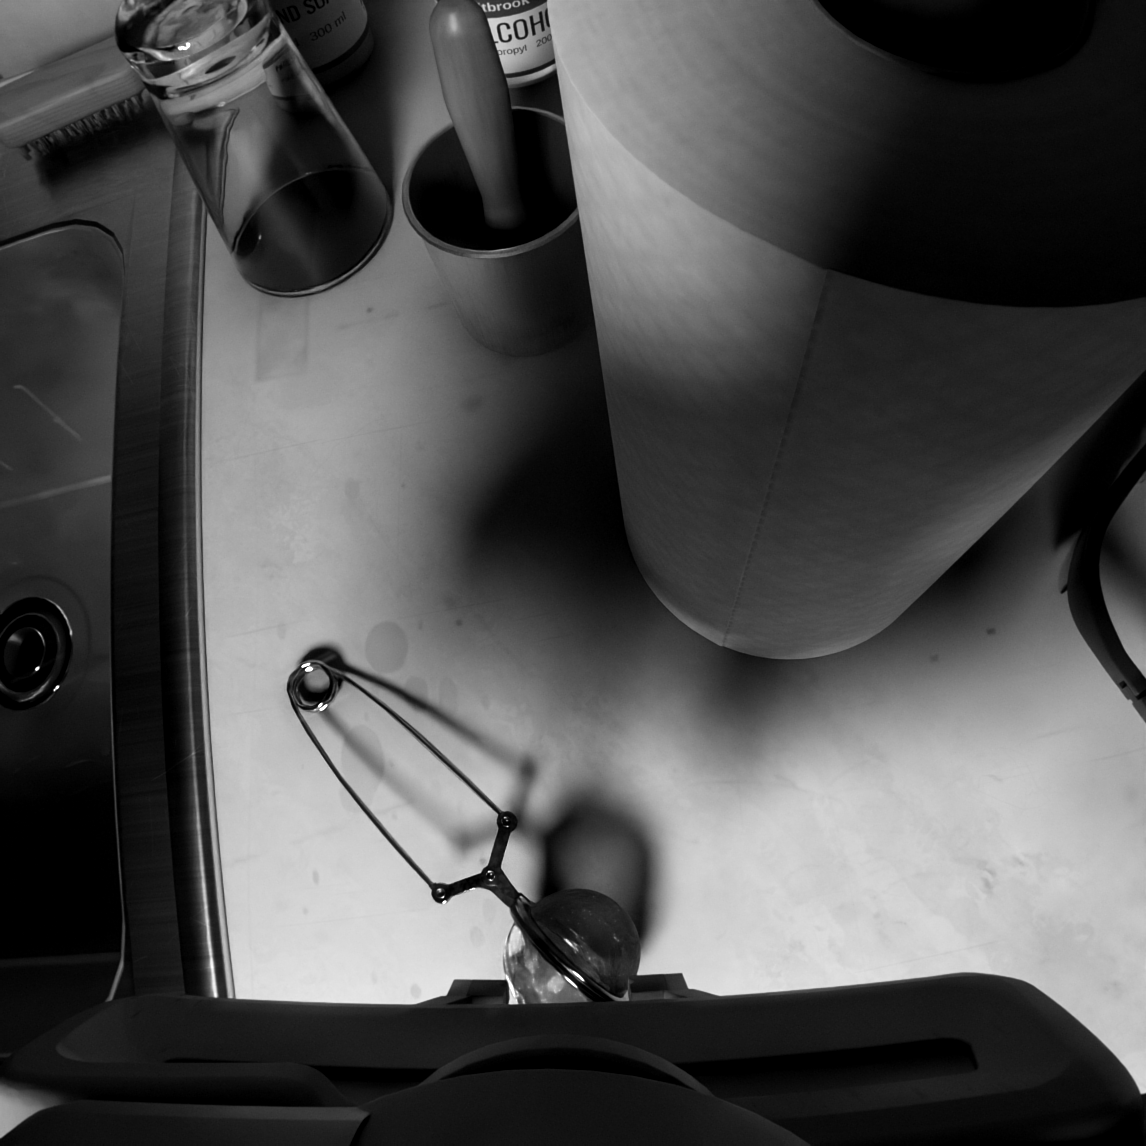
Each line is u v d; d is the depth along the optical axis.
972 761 0.302
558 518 0.345
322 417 0.369
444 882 0.309
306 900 0.311
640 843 0.306
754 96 0.114
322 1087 0.116
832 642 0.294
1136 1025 0.268
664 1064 0.122
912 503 0.166
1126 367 0.123
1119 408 0.335
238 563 0.353
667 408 0.173
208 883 0.313
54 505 0.660
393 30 0.438
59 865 0.574
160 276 0.400
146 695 0.338
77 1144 0.069
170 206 0.414
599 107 0.115
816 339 0.120
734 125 0.112
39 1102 0.110
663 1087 0.083
